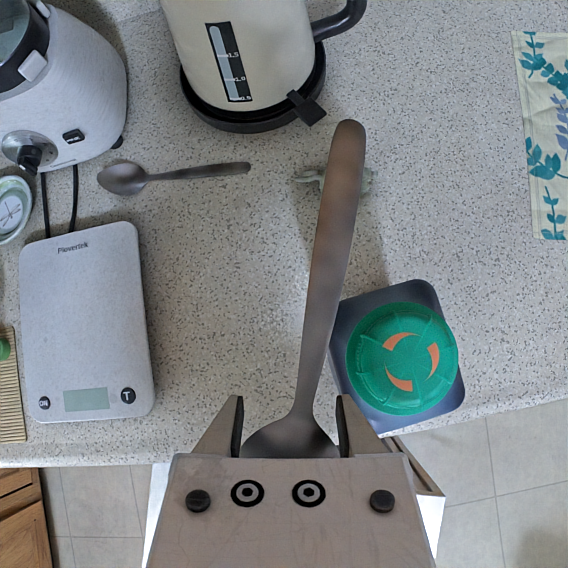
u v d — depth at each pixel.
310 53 0.415
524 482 1.172
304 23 0.373
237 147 0.470
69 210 0.486
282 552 0.080
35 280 0.456
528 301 0.405
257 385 0.427
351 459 0.103
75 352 0.437
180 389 0.435
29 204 0.470
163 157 0.480
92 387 0.429
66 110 0.399
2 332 0.470
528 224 0.417
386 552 0.078
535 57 0.445
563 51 0.440
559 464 1.166
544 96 0.436
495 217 0.423
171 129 0.485
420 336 0.193
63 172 0.496
